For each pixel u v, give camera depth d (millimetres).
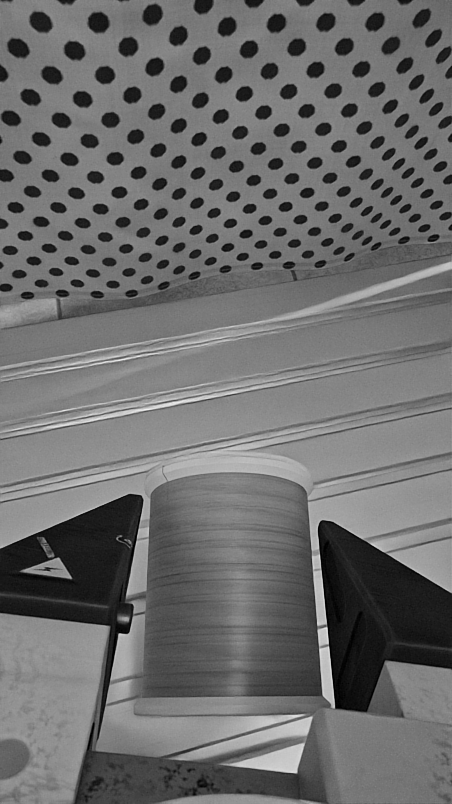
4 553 115
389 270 418
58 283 378
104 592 106
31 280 373
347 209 367
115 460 346
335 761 82
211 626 142
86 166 296
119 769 90
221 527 152
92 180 304
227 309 396
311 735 89
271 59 274
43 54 245
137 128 282
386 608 117
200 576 148
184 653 142
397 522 340
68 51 244
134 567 321
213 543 150
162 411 361
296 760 287
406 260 1450
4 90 259
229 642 140
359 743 85
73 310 1331
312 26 263
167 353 379
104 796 86
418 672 106
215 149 312
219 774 92
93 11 232
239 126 303
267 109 297
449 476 355
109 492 338
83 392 363
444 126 338
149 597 158
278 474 161
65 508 332
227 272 407
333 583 147
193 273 397
